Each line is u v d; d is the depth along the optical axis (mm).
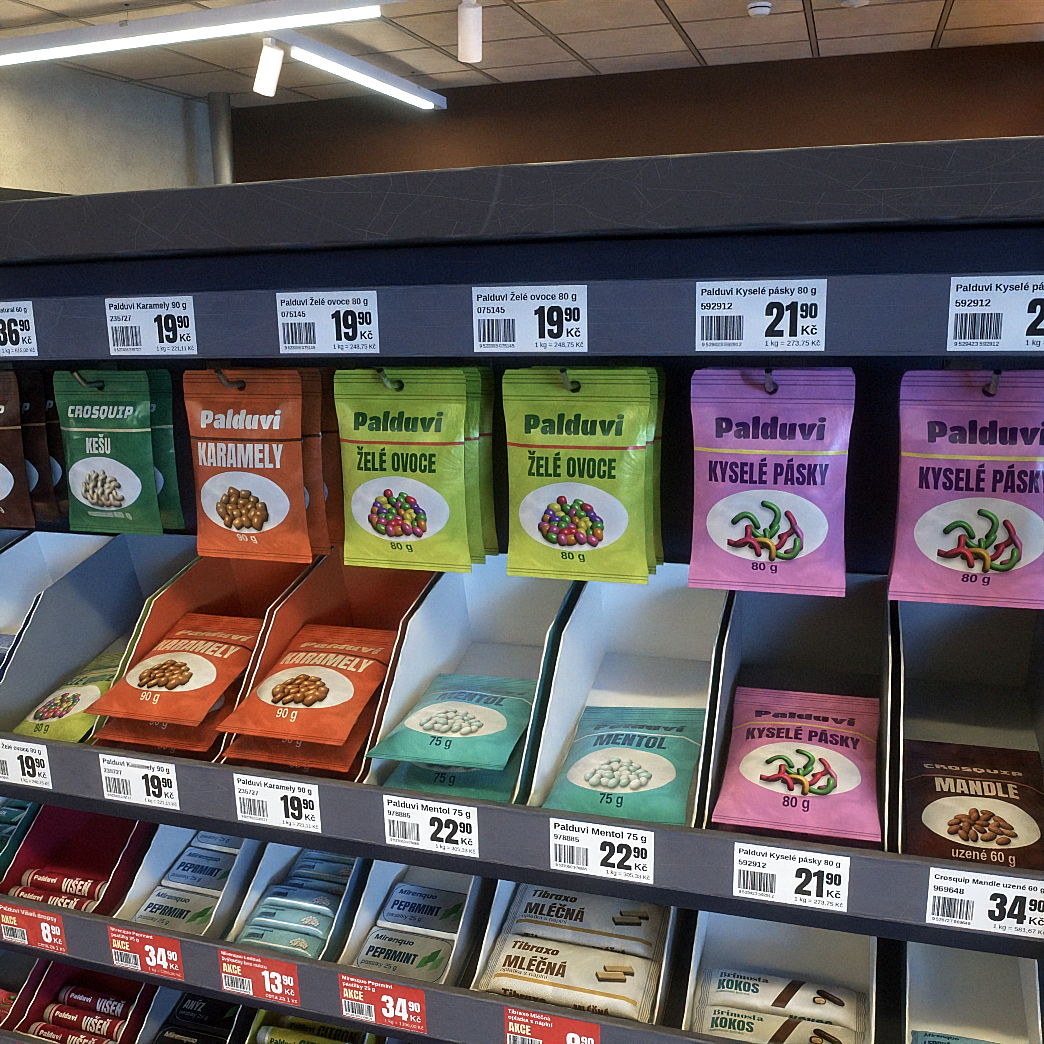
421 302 622
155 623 888
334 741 737
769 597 842
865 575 808
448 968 772
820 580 686
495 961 775
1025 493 626
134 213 589
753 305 563
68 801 836
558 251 598
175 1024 931
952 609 800
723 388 679
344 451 773
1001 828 648
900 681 705
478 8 3697
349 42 4942
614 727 793
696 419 689
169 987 851
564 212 514
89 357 704
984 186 454
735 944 800
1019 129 5269
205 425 800
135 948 830
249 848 885
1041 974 747
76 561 1059
